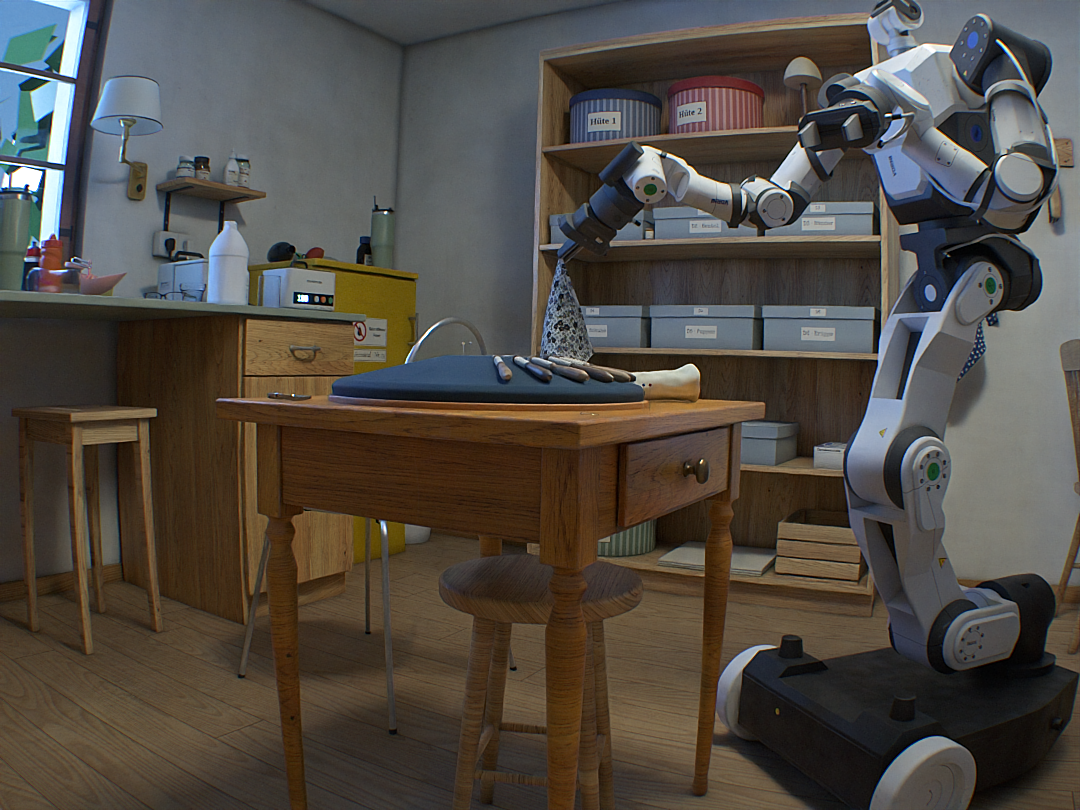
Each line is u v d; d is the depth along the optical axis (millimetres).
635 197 1610
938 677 1490
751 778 1459
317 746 1547
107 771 1304
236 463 2261
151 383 2467
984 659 1385
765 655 1565
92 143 2419
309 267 2820
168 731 1522
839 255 2800
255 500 2293
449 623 2438
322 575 2543
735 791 1410
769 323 2647
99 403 2535
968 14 2582
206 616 2324
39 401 2324
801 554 2606
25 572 1970
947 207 1321
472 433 871
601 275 3328
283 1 3105
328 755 1512
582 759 1130
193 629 2192
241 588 2275
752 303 3033
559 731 901
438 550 3422
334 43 3401
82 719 1502
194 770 1373
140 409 2069
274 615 1117
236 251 2260
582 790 1129
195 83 2775
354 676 1956
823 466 2580
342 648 2156
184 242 2765
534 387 973
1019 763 1267
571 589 890
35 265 2055
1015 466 2595
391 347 3186
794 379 2965
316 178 3392
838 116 1068
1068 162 2435
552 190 3084
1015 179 1060
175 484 2415
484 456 938
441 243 3732
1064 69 2421
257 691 1800
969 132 1278
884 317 2432
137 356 2506
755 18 2991
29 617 1974
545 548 897
